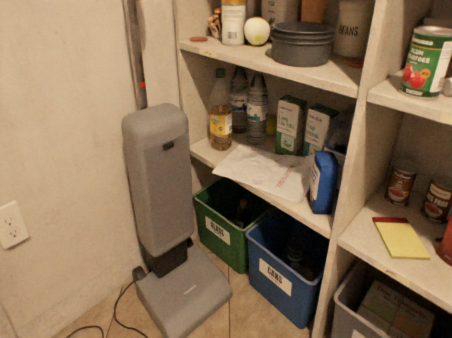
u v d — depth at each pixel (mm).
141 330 1123
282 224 1353
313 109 1048
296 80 783
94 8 884
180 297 1142
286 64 823
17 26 767
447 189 836
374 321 1031
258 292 1252
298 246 1346
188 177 1060
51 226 990
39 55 820
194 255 1293
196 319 1112
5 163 840
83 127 967
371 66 646
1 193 855
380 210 938
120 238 1211
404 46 759
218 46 1013
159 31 1058
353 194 831
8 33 758
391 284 1155
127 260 1264
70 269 1090
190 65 1149
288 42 787
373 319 1037
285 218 1357
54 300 1081
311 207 939
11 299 968
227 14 979
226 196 1535
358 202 896
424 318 1040
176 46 1101
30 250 964
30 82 824
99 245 1149
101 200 1096
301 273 1221
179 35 1073
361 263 1072
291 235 1445
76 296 1132
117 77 998
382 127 838
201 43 1051
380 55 654
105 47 941
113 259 1218
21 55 791
